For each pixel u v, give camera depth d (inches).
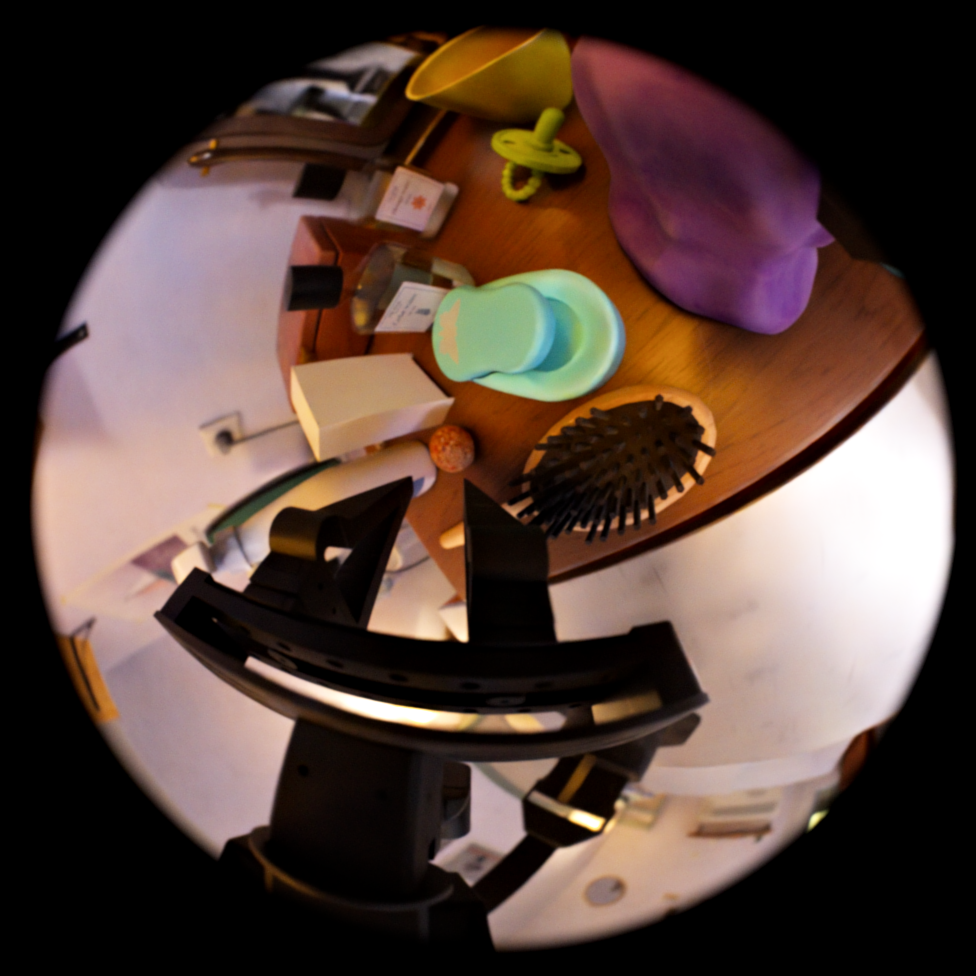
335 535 2.65
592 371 3.97
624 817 36.06
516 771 39.22
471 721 43.21
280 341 8.08
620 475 4.40
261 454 16.81
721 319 2.42
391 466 7.42
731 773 12.62
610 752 6.08
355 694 2.11
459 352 4.82
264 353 10.41
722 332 2.79
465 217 4.48
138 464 5.96
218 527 9.60
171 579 14.17
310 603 2.10
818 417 1.99
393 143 3.19
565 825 4.04
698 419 3.31
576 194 2.91
